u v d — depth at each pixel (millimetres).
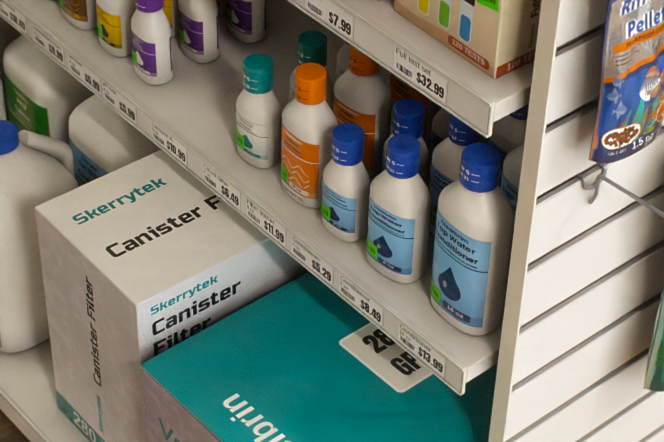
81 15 1981
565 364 1643
